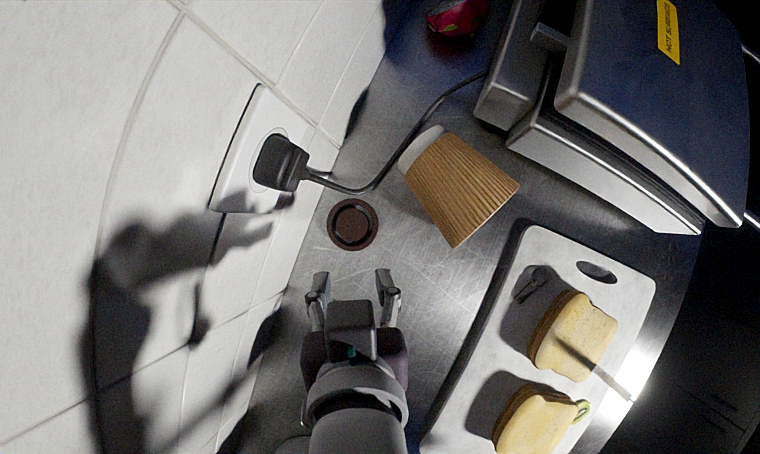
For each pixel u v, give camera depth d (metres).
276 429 0.423
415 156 0.321
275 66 0.181
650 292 0.353
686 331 0.947
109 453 0.113
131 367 0.137
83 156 0.078
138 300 0.136
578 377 0.335
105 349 0.113
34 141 0.053
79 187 0.080
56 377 0.076
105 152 0.088
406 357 0.146
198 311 0.208
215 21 0.113
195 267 0.186
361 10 0.255
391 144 0.394
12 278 0.053
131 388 0.139
